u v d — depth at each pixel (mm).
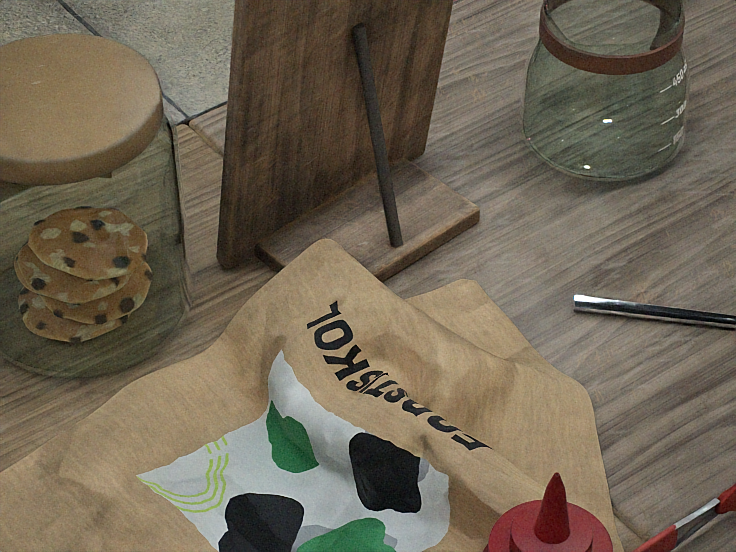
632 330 1054
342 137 1086
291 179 1076
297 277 1023
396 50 1065
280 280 1030
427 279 1087
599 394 1018
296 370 974
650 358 1038
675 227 1120
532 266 1095
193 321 1063
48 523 947
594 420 997
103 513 937
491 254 1103
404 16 1048
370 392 947
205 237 1117
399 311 977
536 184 1151
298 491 965
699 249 1105
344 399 962
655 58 1099
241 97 986
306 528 947
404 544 915
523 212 1131
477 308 1066
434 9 1066
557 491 698
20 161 932
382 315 976
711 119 1197
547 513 705
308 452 966
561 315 1064
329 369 975
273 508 954
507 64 1244
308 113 1043
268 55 977
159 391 1004
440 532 918
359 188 1131
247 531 938
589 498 960
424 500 922
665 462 981
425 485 916
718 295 1075
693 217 1126
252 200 1061
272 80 995
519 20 1281
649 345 1045
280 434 994
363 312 979
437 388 956
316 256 1024
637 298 1074
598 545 724
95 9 2919
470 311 1064
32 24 2890
